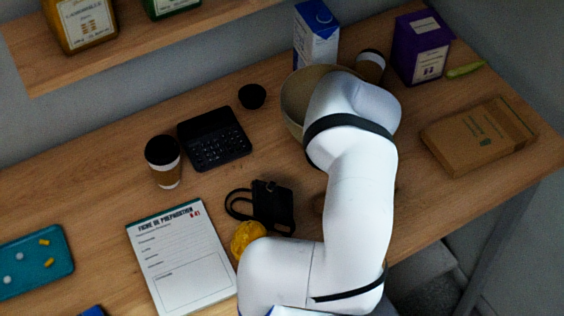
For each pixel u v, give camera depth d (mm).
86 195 1270
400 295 1872
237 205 1262
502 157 1339
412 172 1313
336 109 815
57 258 1183
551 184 1531
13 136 1266
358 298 754
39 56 1015
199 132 1344
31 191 1273
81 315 1093
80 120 1333
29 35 1044
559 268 1630
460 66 1492
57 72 995
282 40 1488
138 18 1068
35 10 1096
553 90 1399
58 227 1217
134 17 1070
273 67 1480
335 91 845
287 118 1241
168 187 1272
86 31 998
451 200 1275
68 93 1266
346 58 1500
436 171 1315
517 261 1788
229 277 1159
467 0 1532
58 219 1236
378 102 885
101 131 1365
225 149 1328
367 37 1543
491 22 1489
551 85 1398
